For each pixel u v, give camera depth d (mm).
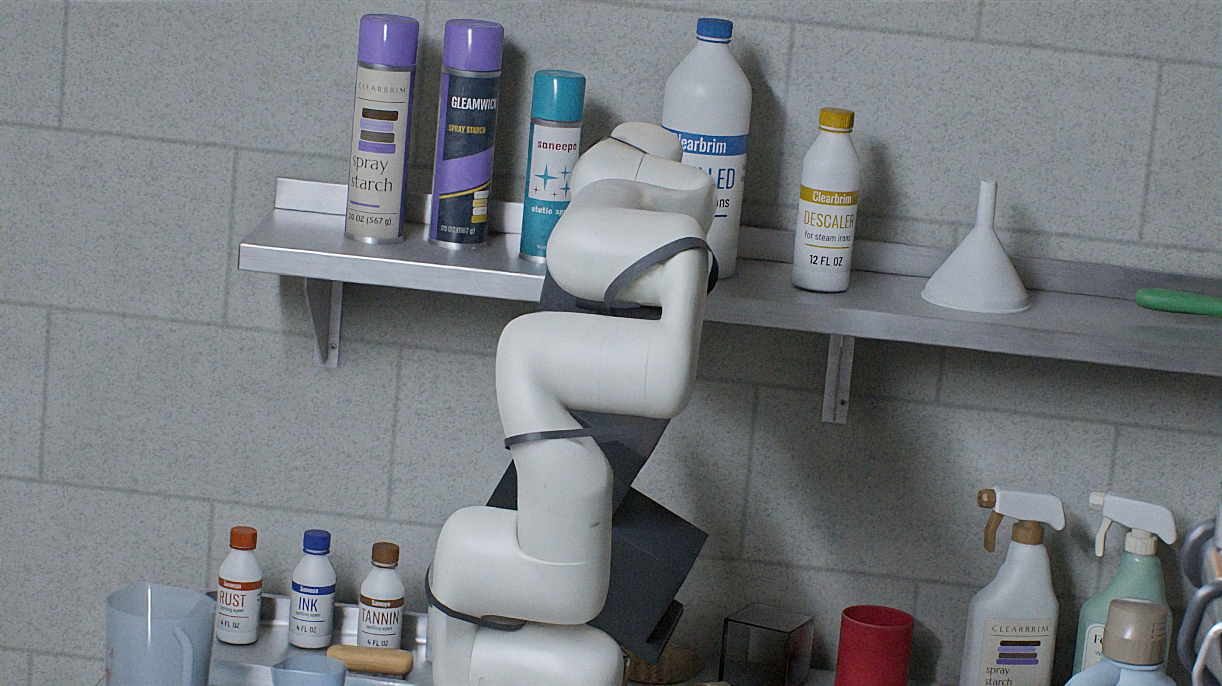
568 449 3193
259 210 4113
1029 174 4027
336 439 4162
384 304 4124
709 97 3874
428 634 4039
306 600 4037
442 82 3949
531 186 3928
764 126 4042
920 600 4141
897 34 4008
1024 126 4017
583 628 3324
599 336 3208
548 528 3222
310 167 4098
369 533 4182
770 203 4060
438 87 4066
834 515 4129
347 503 4177
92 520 4209
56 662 4250
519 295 3880
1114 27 3985
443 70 3946
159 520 4202
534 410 3187
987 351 4074
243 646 4043
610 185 3377
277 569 4201
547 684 3295
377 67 3913
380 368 4140
